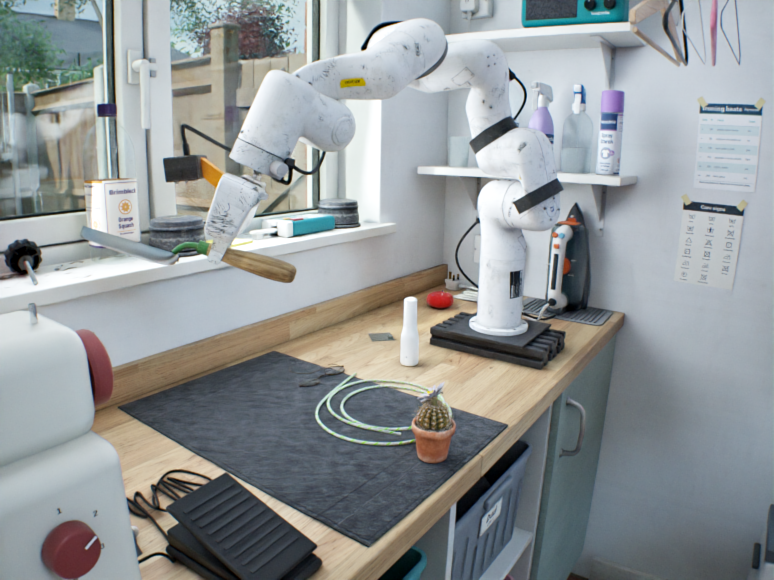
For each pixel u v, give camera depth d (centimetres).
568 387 117.4
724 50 123.6
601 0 124.3
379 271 152.7
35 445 38.5
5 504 34.4
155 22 102.3
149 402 92.0
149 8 100.6
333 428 85.5
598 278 152.9
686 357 142.6
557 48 145.4
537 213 105.0
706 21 124.5
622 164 143.5
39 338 38.9
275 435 82.9
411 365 110.8
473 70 95.9
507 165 104.0
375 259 150.3
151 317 97.0
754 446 135.4
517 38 135.0
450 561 84.7
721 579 145.2
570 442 127.5
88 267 92.0
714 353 138.1
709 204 132.6
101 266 92.9
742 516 139.6
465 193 171.8
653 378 148.7
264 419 87.7
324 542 60.0
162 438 80.9
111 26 98.7
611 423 157.9
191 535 56.1
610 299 152.0
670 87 132.7
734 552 142.1
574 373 113.8
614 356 154.1
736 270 131.7
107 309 89.7
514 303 116.2
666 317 143.9
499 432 84.8
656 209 140.6
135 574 44.0
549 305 141.2
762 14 116.8
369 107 144.4
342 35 145.0
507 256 113.4
